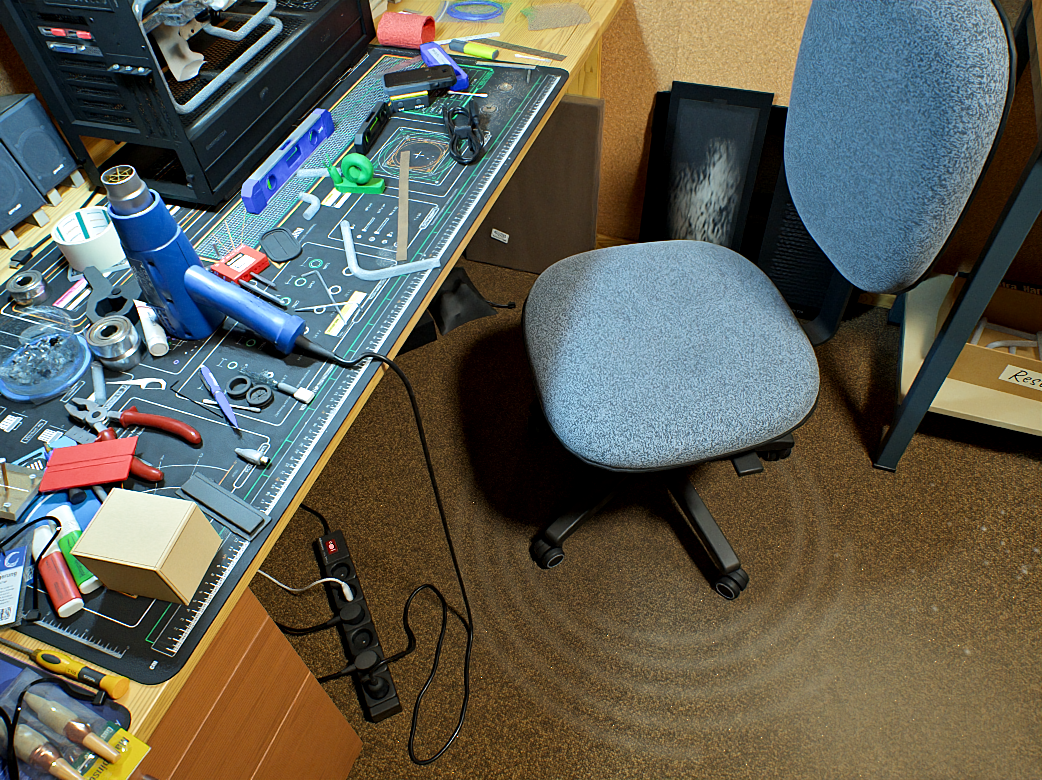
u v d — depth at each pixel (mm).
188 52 1199
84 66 1032
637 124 1872
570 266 1452
